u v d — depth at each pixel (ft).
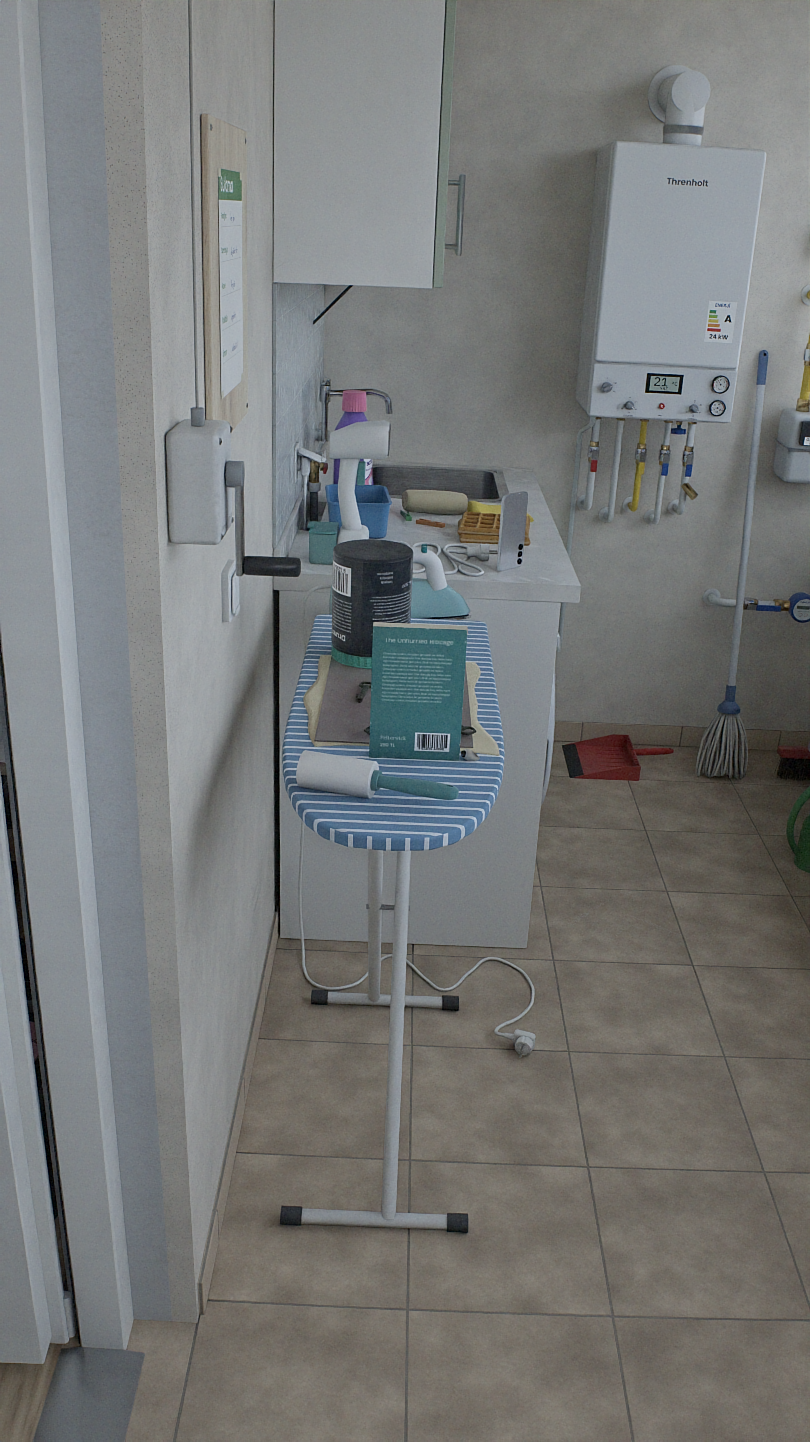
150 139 3.851
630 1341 5.964
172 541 4.473
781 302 11.004
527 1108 7.551
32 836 4.598
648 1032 8.308
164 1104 5.380
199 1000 5.688
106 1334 5.737
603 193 10.021
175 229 4.328
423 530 9.201
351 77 6.786
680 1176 7.044
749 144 10.458
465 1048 8.076
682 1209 6.803
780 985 8.875
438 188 7.029
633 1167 7.105
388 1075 6.709
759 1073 7.937
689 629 12.330
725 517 11.846
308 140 6.928
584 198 10.673
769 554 11.991
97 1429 5.373
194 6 4.429
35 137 3.673
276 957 8.968
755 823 11.269
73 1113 5.160
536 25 10.104
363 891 9.011
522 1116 7.481
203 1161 5.996
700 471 11.664
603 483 11.731
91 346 4.040
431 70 6.765
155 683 4.542
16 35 3.480
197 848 5.461
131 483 4.231
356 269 7.220
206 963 5.861
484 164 10.572
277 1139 7.208
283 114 6.872
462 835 4.988
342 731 5.781
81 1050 5.017
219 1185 6.534
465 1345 5.913
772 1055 8.116
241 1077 7.365
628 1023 8.394
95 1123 5.181
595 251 10.374
